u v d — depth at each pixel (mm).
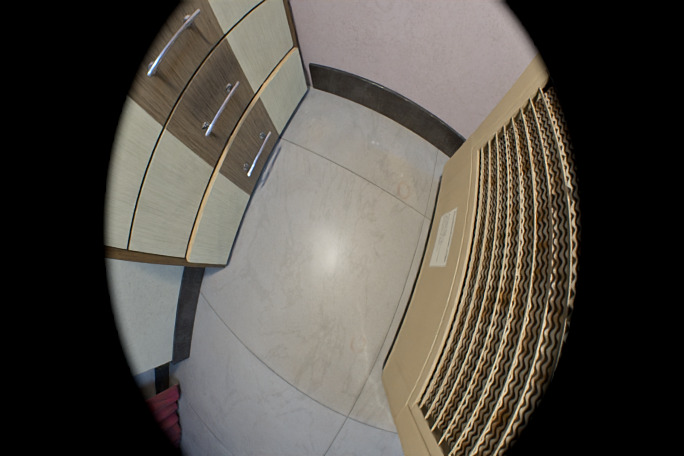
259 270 447
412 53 286
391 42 290
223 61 202
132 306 156
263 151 446
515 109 121
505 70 158
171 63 104
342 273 438
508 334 89
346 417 366
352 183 476
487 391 83
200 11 89
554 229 60
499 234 147
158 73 89
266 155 468
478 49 174
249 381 389
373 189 471
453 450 73
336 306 425
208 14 114
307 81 540
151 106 102
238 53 224
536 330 58
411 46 272
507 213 131
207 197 296
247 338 414
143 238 148
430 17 189
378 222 456
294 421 365
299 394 383
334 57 403
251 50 250
